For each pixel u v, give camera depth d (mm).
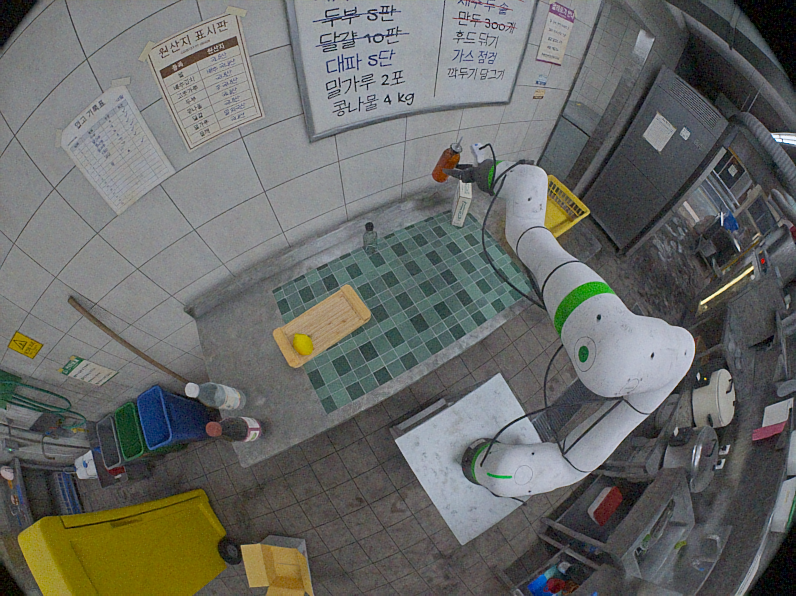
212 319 899
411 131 775
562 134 1886
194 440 1256
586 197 2141
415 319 908
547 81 749
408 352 860
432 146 879
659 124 990
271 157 615
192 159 477
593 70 1592
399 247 1033
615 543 552
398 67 533
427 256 1016
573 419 1498
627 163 1503
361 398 798
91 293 503
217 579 937
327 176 779
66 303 435
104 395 861
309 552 1147
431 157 930
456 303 934
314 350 846
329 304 916
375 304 930
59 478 787
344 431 1509
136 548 461
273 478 1357
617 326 259
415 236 1057
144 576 372
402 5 359
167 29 183
